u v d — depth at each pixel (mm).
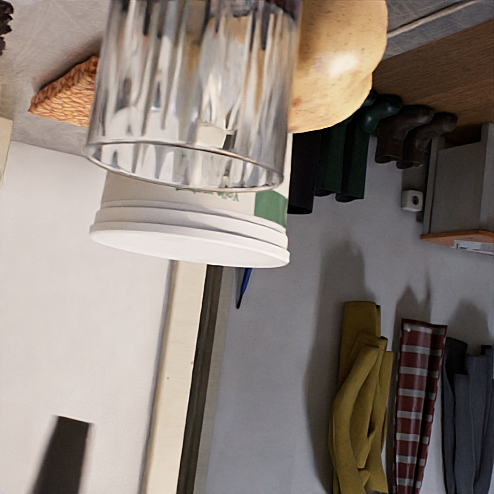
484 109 3327
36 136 722
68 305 768
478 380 3707
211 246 419
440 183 3679
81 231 777
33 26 464
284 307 3404
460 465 3637
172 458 795
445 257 3814
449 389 3699
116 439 783
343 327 3485
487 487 3689
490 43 2690
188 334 810
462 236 3494
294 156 3207
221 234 392
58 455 86
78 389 769
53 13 441
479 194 3451
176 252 463
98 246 784
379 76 3114
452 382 3756
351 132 3449
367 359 3350
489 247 3665
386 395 3503
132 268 799
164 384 795
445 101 3293
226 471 3246
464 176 3558
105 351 782
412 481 3559
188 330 810
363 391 3387
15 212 750
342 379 3406
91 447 772
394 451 3585
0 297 740
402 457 3565
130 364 793
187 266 813
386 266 3655
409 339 3618
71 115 581
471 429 3663
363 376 3368
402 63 2957
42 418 752
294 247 3440
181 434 801
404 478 3549
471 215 3481
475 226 3439
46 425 753
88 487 769
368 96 3237
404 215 3715
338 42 303
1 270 742
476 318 3883
